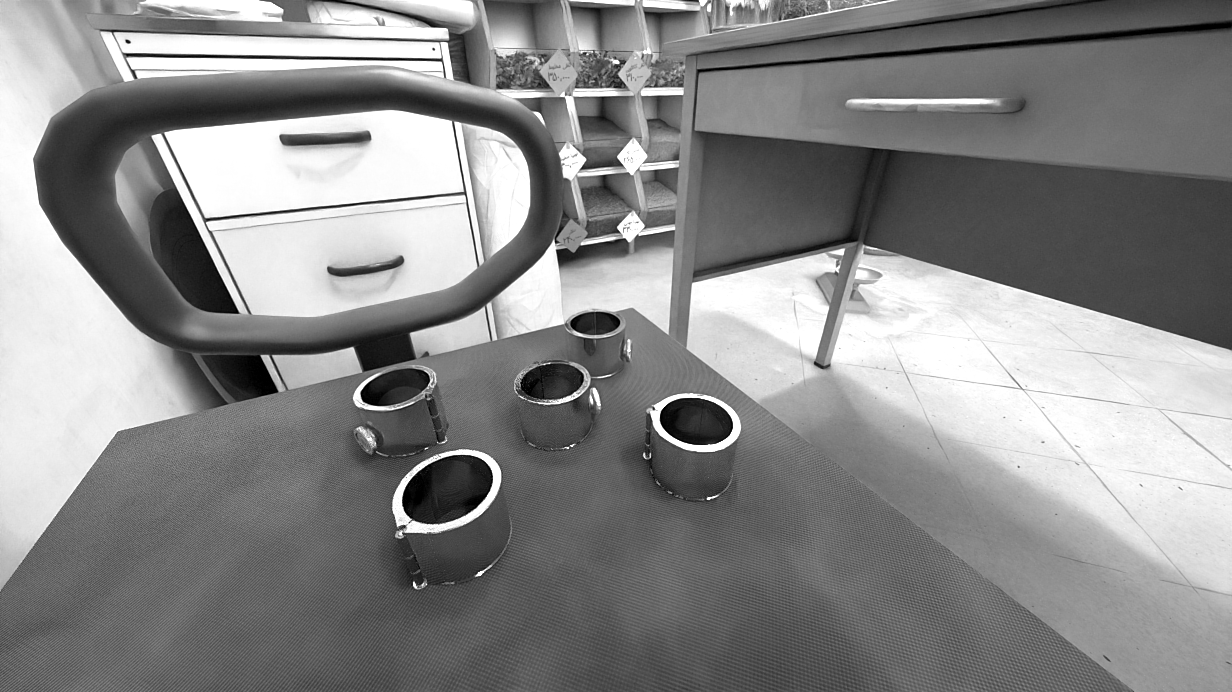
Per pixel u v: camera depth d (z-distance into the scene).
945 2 0.342
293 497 0.253
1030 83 0.327
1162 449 0.907
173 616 0.196
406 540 0.188
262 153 0.696
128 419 0.566
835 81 0.460
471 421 0.310
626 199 1.975
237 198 0.706
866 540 0.223
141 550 0.225
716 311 1.514
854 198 0.964
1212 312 0.594
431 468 0.223
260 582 0.209
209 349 0.337
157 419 0.622
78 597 0.204
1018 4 0.306
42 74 0.576
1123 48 0.284
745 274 1.819
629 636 0.185
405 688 0.170
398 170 0.792
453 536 0.191
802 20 0.452
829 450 0.919
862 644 0.181
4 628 0.192
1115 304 0.675
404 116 0.761
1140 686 0.550
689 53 0.621
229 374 0.816
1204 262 0.590
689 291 0.831
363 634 0.188
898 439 0.945
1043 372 1.159
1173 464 0.871
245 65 0.642
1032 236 0.744
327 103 0.312
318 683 0.172
